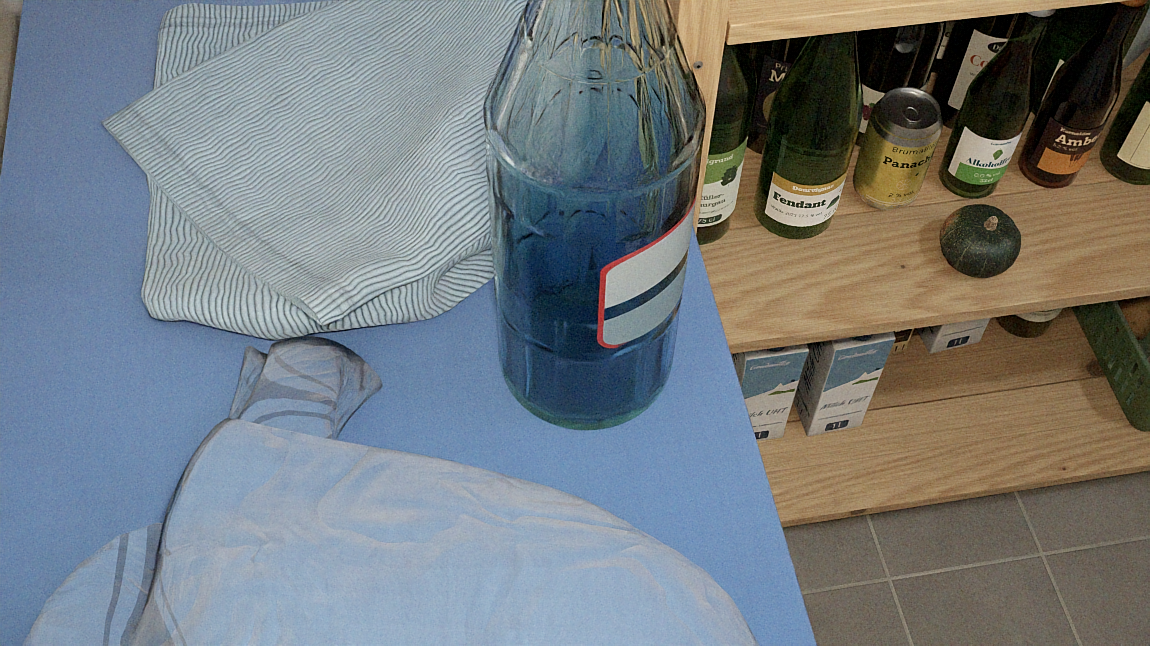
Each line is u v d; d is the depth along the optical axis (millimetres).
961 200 1223
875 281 1160
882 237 1191
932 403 1552
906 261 1174
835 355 1373
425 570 451
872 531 1559
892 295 1151
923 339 1601
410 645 427
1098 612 1500
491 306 644
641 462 592
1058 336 1614
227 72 732
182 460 589
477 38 718
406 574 448
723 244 1184
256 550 449
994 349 1601
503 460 591
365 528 464
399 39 750
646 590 459
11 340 628
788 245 1184
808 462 1501
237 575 442
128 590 475
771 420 1478
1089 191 1229
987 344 1606
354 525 465
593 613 446
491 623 437
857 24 821
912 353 1596
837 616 1493
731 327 1127
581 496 581
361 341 630
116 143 708
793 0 817
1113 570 1532
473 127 660
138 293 646
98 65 744
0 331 631
